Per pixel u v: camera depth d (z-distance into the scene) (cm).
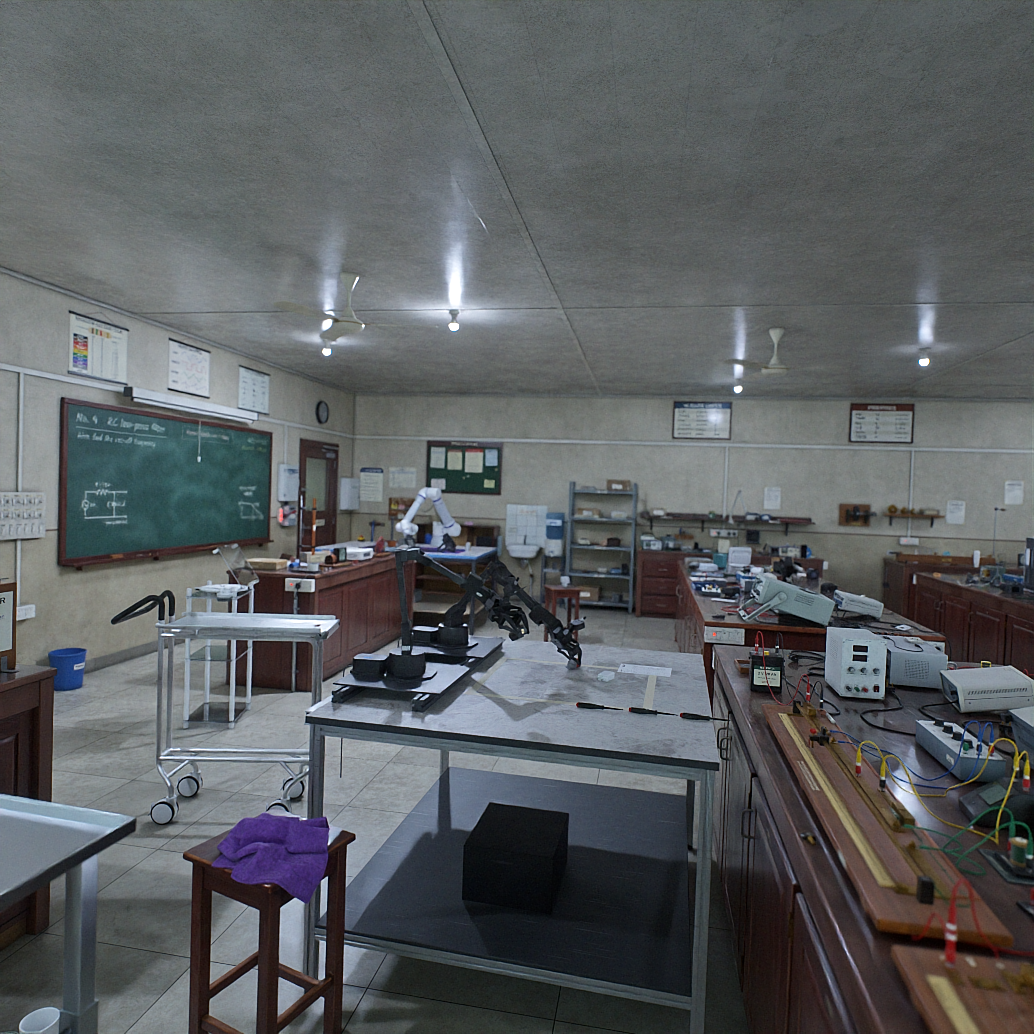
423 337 670.5
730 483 984.4
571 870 259.8
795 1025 146.9
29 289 514.4
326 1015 200.0
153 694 530.3
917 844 142.6
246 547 806.6
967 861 142.9
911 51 222.4
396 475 1072.7
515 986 231.3
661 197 337.5
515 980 234.1
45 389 531.3
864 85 241.3
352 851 313.0
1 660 244.0
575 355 732.2
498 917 229.7
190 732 453.3
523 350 715.7
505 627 243.9
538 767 415.8
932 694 268.4
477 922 226.6
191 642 704.1
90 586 581.9
